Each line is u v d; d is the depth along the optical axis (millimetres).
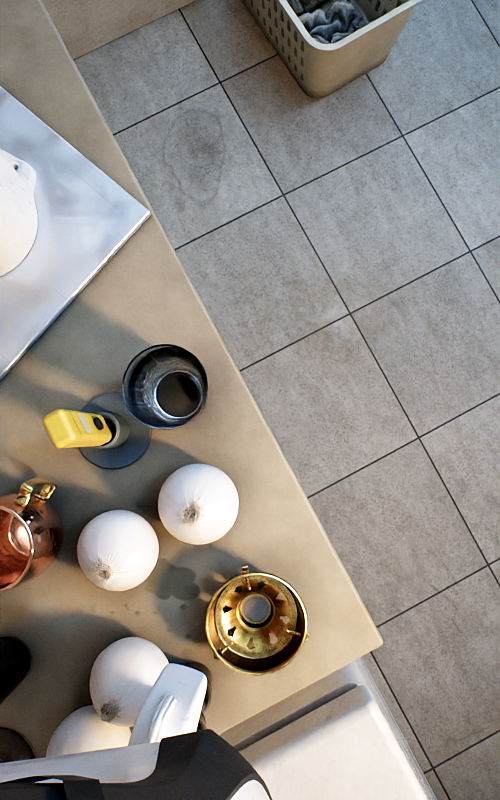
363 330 1468
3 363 539
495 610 1412
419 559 1421
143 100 1516
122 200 554
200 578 534
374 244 1488
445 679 1397
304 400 1452
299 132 1512
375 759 569
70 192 554
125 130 1509
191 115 1514
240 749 630
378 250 1487
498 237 1493
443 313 1474
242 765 181
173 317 554
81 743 459
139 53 1528
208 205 1493
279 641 510
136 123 1511
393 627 1406
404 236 1491
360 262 1484
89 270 548
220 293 1473
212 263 1480
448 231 1493
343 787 566
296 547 537
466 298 1478
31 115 561
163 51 1529
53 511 500
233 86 1522
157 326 553
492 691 1395
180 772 153
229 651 504
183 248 1483
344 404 1452
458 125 1518
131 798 121
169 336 553
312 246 1486
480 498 1435
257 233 1488
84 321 553
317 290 1476
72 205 553
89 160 567
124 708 451
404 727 1386
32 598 531
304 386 1455
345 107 1520
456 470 1440
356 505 1431
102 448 539
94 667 478
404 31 1540
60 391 547
